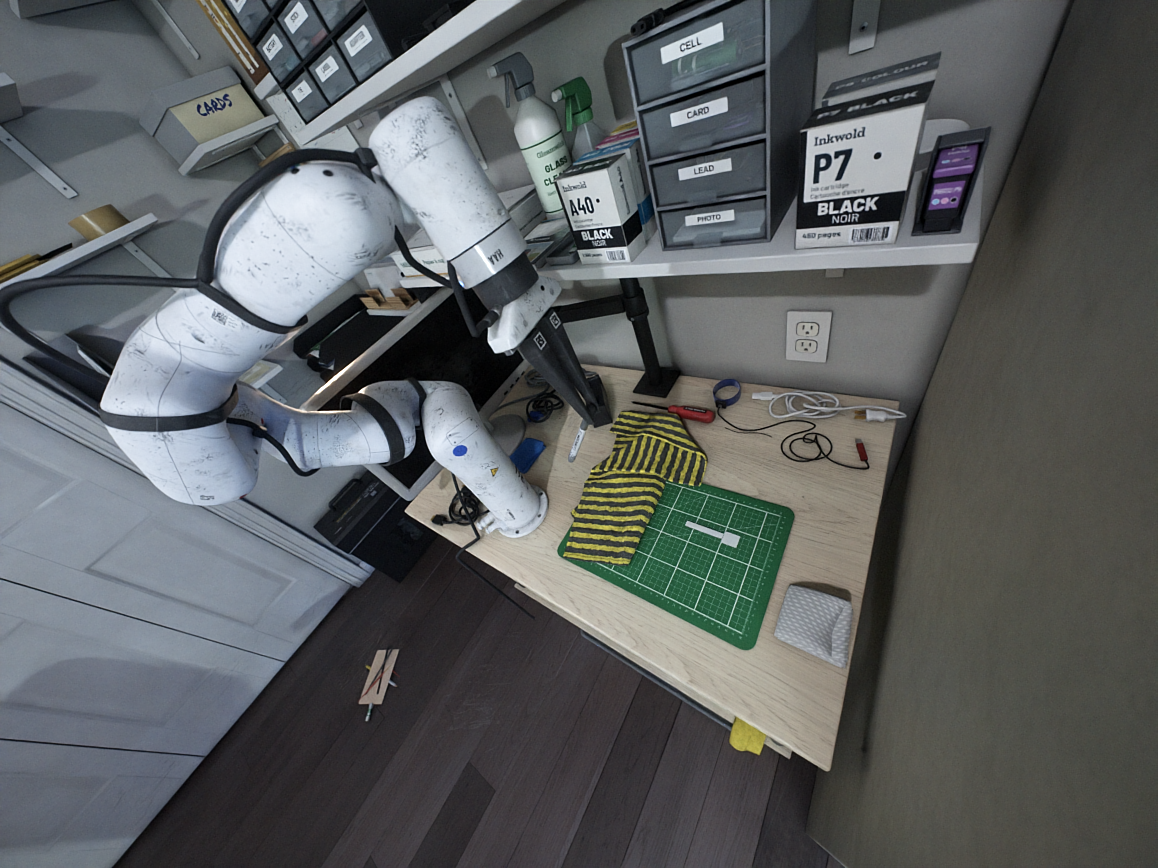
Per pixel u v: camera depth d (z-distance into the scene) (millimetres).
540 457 928
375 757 1303
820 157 331
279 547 1575
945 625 283
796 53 368
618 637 600
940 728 245
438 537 1872
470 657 1420
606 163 445
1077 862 116
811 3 375
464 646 1456
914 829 247
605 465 811
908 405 720
